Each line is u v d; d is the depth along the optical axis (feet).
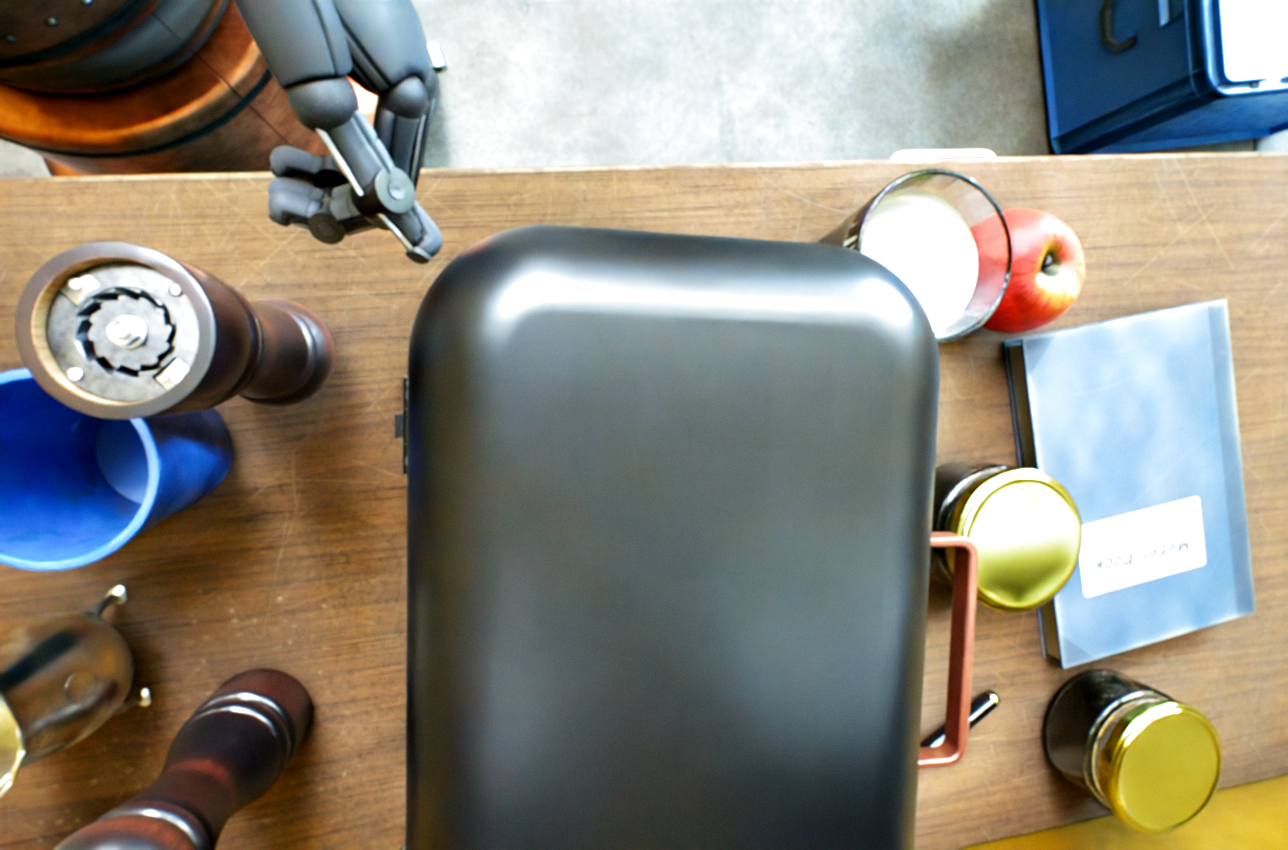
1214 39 3.258
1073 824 1.496
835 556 0.718
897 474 0.725
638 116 3.803
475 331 0.639
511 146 3.686
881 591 0.730
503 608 0.656
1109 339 1.359
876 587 0.729
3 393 0.846
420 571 0.679
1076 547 1.224
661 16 3.790
